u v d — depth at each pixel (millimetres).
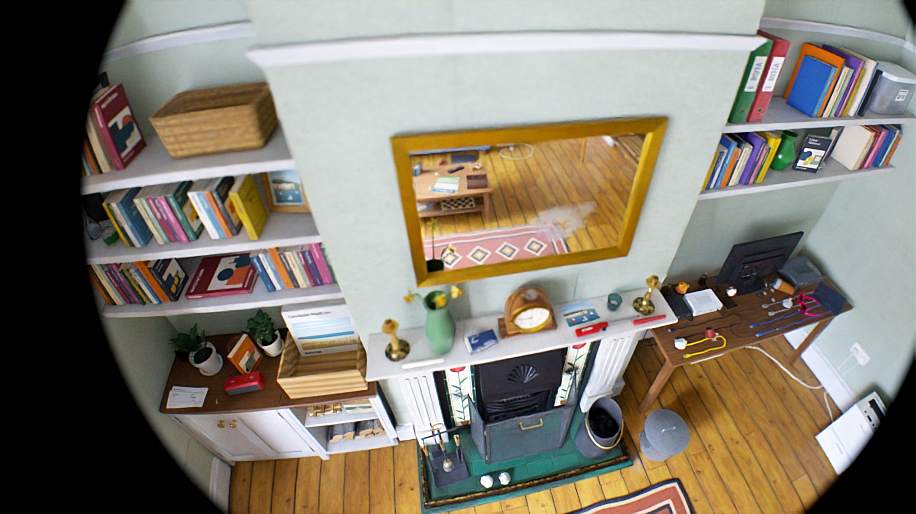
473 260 1372
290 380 1514
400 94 974
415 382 1668
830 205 2368
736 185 1669
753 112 1420
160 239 1144
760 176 1669
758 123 1447
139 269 1192
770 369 2573
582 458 2085
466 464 2043
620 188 1324
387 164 1085
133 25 967
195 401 1520
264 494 1819
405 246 1284
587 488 1983
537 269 1459
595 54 1029
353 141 1020
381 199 1151
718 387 2477
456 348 1482
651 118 1171
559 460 2076
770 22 1460
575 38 966
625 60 1059
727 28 1065
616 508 1888
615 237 1474
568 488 1983
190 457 1565
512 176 1188
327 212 1134
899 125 1837
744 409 2340
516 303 1454
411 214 1168
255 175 1379
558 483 1975
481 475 1998
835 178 1786
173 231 1140
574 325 1585
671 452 1929
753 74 1313
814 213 2410
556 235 1393
